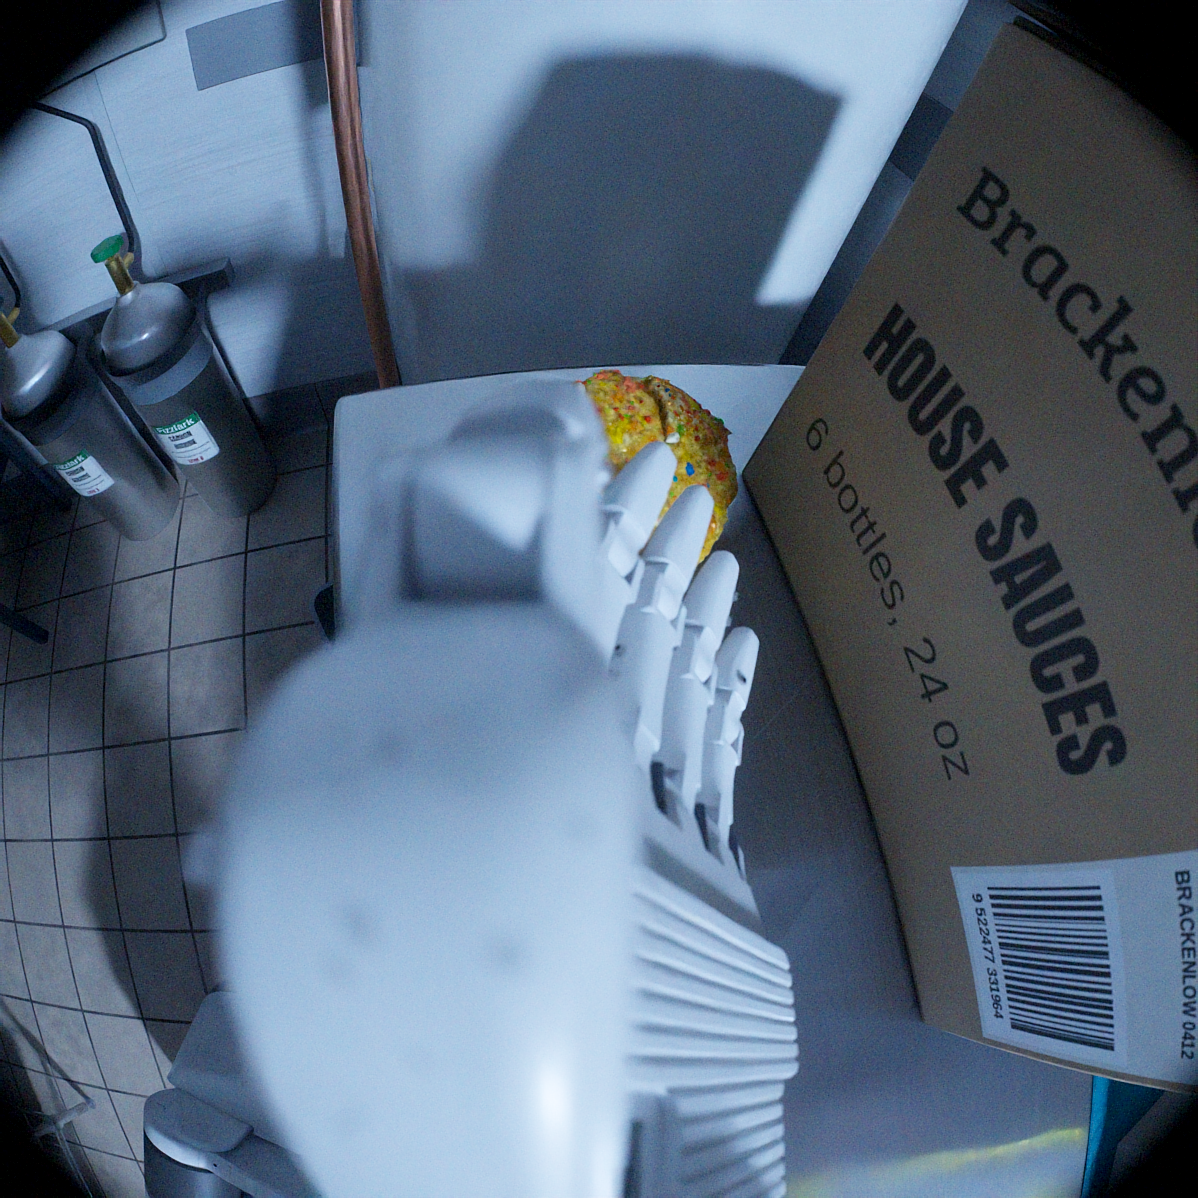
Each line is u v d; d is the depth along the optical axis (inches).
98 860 31.24
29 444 33.41
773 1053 2.90
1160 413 2.64
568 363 19.37
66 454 28.16
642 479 4.93
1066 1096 6.01
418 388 9.60
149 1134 12.76
